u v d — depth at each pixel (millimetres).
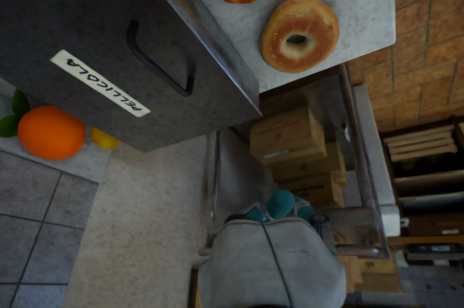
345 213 555
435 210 1949
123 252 581
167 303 659
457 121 1755
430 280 1972
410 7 1120
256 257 130
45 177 467
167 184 745
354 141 614
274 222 152
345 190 1321
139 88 304
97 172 542
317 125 921
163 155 754
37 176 456
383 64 1414
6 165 421
